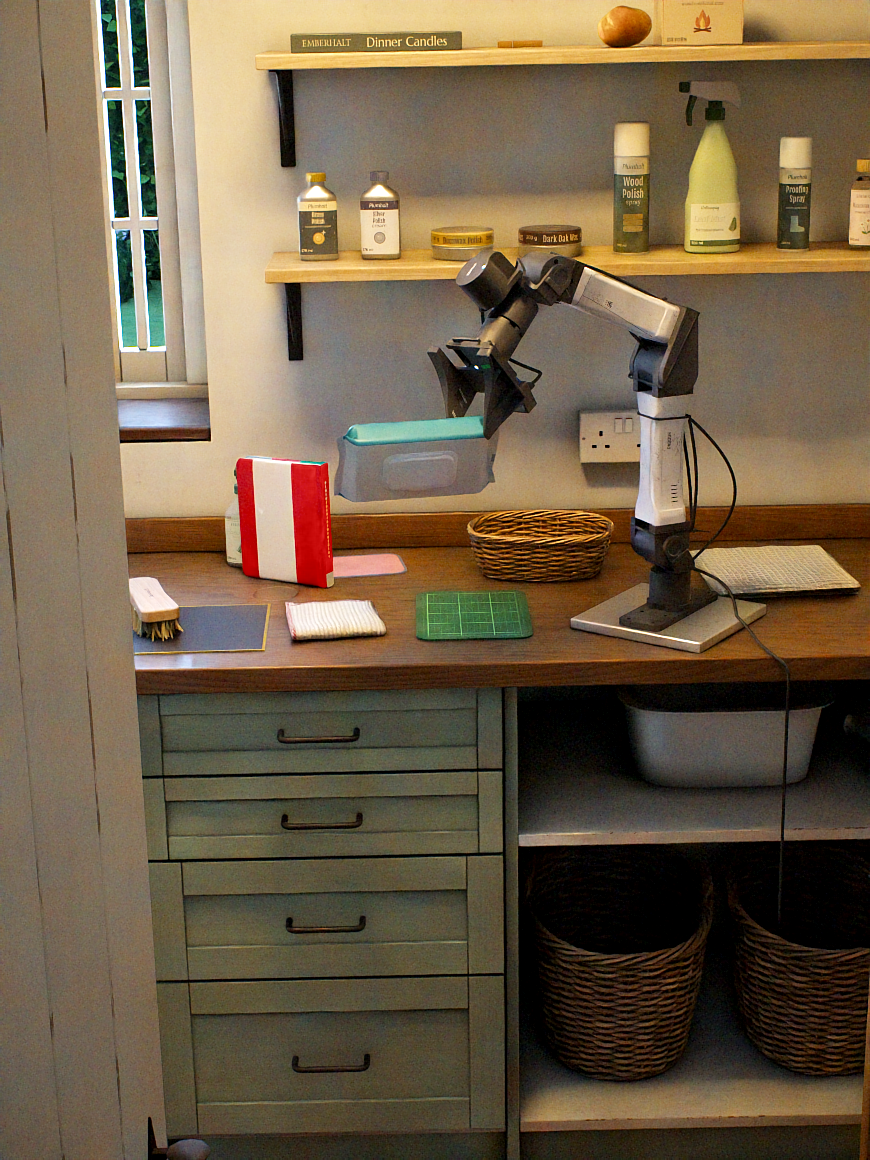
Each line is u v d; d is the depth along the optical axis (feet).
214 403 10.777
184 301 11.438
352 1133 9.981
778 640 9.292
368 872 9.467
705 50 9.538
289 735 9.270
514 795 9.427
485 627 9.531
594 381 10.766
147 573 10.574
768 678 9.103
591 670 9.081
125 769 4.258
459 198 10.459
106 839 4.014
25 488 3.302
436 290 10.605
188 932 9.573
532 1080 10.342
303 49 9.696
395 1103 9.852
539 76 10.274
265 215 10.473
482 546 10.292
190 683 9.075
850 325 10.690
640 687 10.654
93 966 3.850
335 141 10.361
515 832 9.486
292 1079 9.826
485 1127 9.900
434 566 10.605
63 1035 3.548
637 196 10.015
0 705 3.096
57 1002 3.500
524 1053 10.607
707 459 10.907
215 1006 9.675
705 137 9.985
